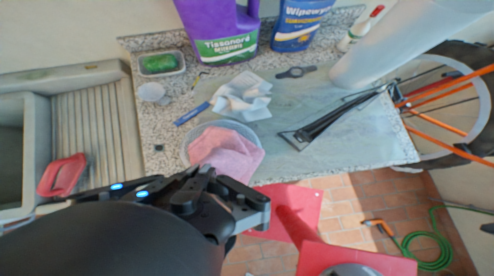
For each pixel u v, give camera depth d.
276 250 1.154
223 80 0.441
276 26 0.387
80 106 0.532
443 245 1.141
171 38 0.435
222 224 0.075
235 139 0.306
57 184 0.451
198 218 0.079
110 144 0.497
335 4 0.422
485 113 0.443
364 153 0.396
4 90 0.499
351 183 1.240
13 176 0.676
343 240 1.162
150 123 0.423
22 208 0.441
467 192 1.000
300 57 0.456
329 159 0.395
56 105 0.551
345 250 0.476
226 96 0.383
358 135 0.406
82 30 0.391
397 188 1.229
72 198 0.096
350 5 0.432
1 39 0.383
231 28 0.325
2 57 0.434
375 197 1.218
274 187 1.229
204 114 0.422
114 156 0.485
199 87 0.438
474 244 1.030
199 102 0.429
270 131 0.411
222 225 0.074
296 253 1.151
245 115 0.399
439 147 1.081
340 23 0.471
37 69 0.489
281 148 0.402
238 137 0.309
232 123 0.339
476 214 0.985
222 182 0.125
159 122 0.423
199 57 0.414
